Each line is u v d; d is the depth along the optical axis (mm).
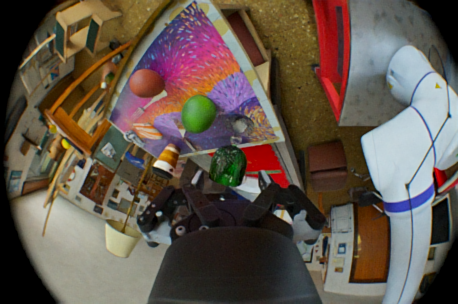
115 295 585
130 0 360
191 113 220
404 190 128
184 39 161
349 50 212
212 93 248
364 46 177
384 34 117
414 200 101
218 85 230
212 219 74
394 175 157
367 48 176
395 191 151
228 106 269
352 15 131
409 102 143
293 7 423
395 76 168
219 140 378
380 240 1438
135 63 201
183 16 128
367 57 194
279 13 475
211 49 174
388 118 296
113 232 747
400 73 140
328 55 444
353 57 215
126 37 623
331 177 1017
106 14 326
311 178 1119
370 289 890
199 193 106
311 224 79
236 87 228
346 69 268
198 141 406
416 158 110
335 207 2862
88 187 2824
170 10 118
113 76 628
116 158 1465
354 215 2356
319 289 1966
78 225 1457
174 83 239
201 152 464
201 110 220
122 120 395
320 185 1183
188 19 132
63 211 1301
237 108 269
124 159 2108
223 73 208
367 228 1888
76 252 714
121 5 368
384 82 216
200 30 148
